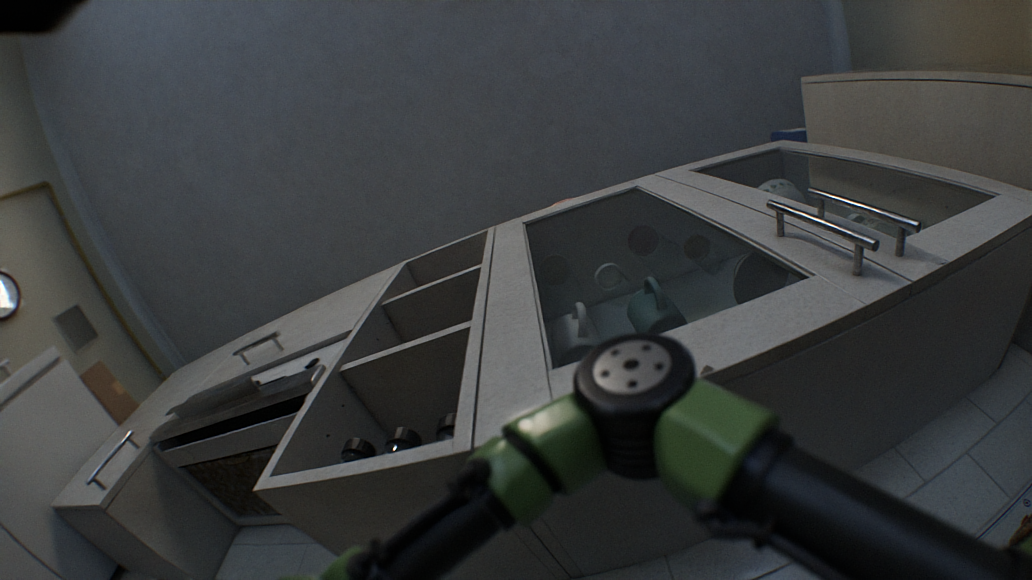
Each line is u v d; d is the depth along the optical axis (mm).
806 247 341
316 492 296
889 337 256
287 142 1236
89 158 1044
